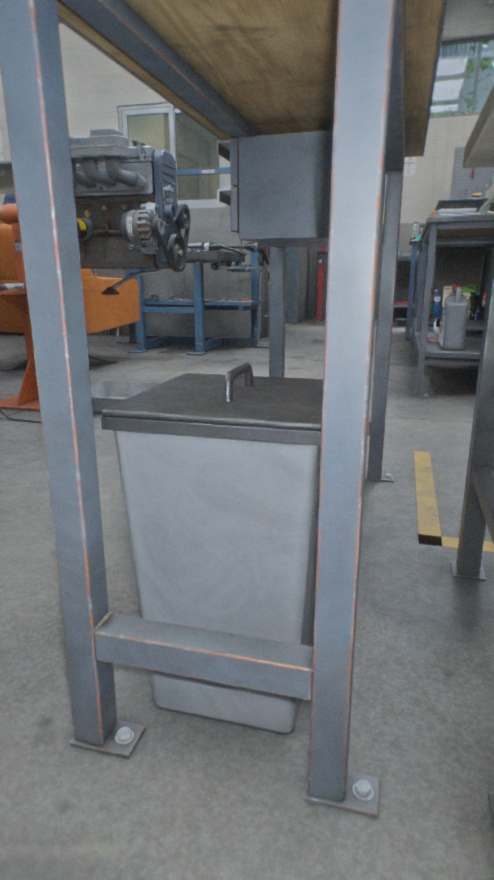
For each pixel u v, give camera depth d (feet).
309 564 2.155
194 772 2.179
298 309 22.908
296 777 2.157
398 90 2.573
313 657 1.902
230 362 12.535
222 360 12.835
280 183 3.656
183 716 2.452
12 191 17.867
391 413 7.846
